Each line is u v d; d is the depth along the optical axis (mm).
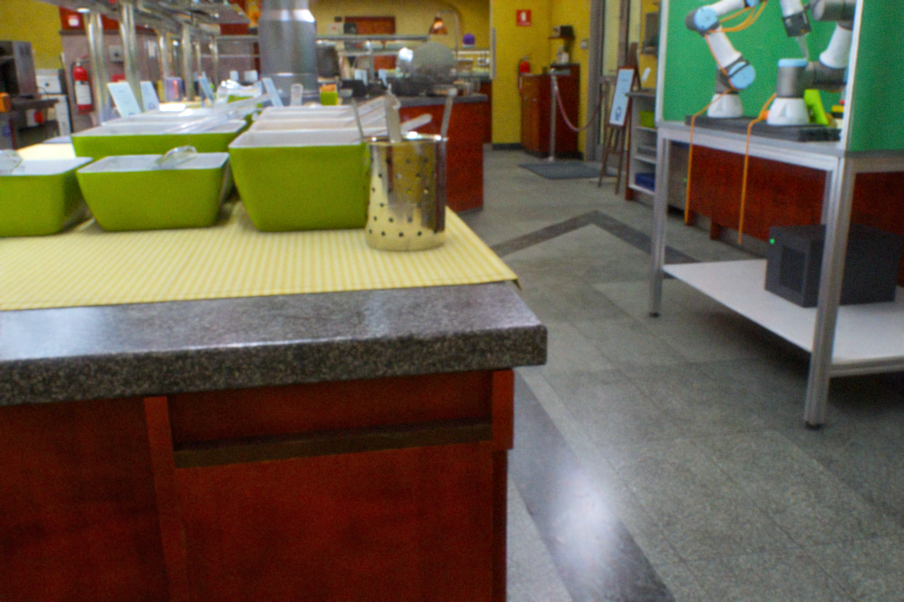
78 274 899
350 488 719
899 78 2224
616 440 2471
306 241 1057
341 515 725
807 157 2465
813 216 4141
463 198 6158
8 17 9413
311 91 2968
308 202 1095
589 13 9113
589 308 3808
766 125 2634
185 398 690
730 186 4958
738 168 4851
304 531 723
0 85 5426
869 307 2992
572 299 3957
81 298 803
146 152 1291
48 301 793
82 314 755
